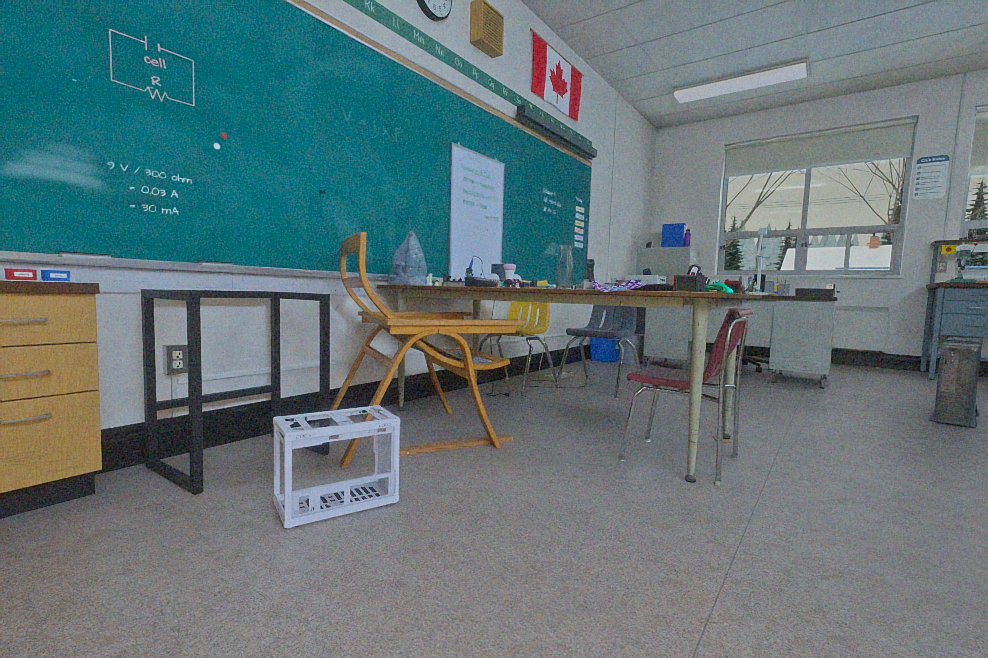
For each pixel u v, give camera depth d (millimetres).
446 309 3294
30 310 1404
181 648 952
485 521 1489
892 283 5175
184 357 1956
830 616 1106
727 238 6189
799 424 2770
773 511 1629
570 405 3050
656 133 6505
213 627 1010
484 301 3640
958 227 4870
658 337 4621
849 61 4602
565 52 4359
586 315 5135
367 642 975
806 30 4082
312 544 1333
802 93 5315
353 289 2637
